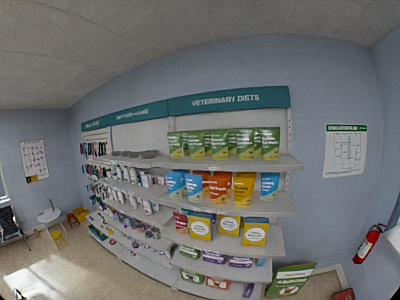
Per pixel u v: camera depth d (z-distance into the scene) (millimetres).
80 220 2086
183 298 896
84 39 634
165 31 825
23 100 983
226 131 905
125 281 1031
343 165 716
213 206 851
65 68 889
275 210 694
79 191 2545
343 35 471
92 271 1012
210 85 1083
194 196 923
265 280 670
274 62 863
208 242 876
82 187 2389
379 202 422
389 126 383
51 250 992
